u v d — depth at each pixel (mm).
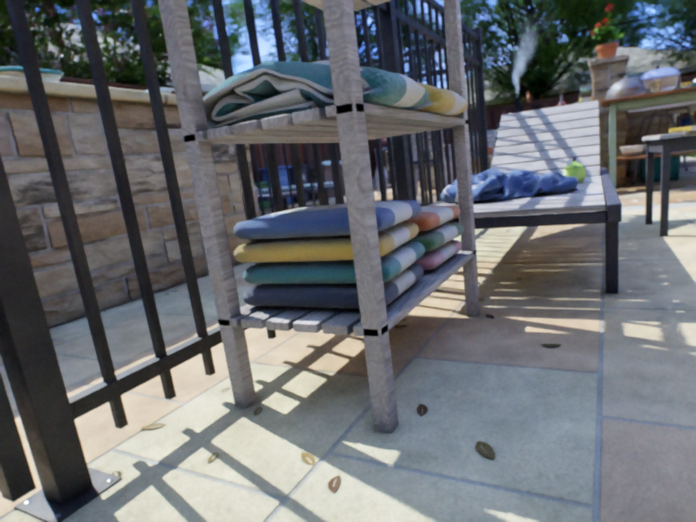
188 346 941
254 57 1136
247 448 814
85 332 1652
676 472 635
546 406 837
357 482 692
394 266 844
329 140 1224
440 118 1048
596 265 1755
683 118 10938
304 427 862
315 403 949
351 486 685
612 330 1138
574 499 608
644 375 904
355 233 743
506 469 682
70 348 1488
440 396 919
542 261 1917
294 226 864
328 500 660
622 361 972
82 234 1863
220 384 1090
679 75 4255
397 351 1166
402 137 1904
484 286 1652
